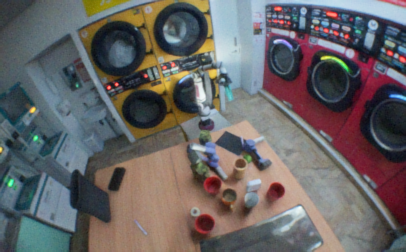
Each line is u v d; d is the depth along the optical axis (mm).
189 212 769
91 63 1453
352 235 761
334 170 1378
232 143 1099
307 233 368
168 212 783
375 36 591
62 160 1531
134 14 1279
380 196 792
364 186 996
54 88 1557
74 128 1991
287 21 1555
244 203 755
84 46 1281
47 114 1531
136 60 1591
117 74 1608
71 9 950
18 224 567
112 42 1905
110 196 897
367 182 1009
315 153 1644
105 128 2444
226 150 1072
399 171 596
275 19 1740
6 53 769
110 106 1886
